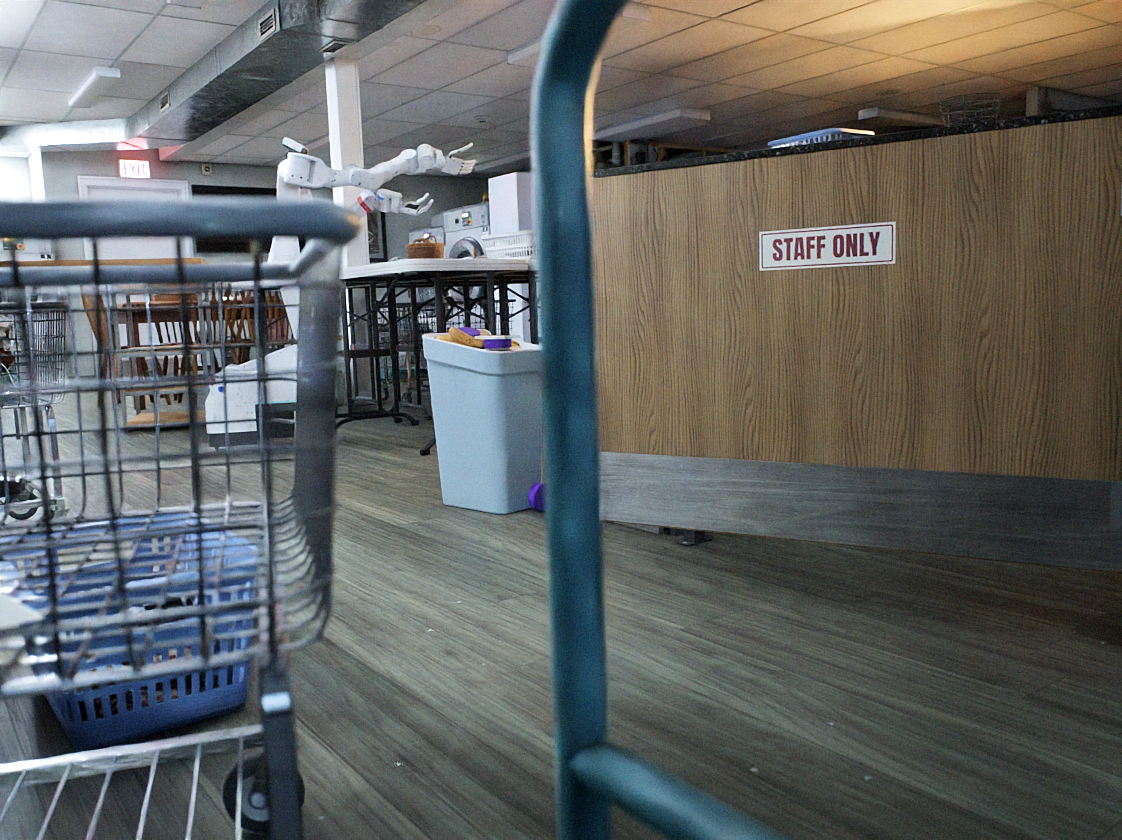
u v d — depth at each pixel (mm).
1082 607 1866
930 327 1721
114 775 1316
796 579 2121
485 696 1540
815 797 1192
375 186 4475
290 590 2178
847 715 1422
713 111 8629
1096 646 1660
